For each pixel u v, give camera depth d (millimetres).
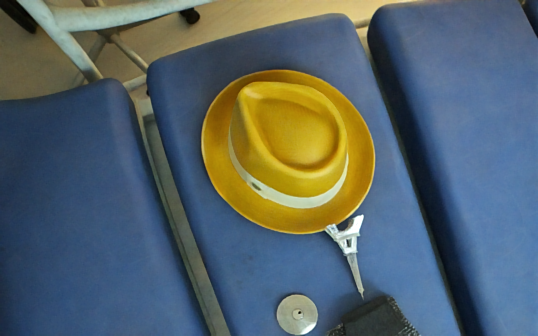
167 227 745
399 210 758
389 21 755
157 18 1225
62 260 661
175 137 692
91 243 670
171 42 1312
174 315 696
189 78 692
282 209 720
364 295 749
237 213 710
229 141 677
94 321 673
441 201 796
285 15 1378
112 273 677
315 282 733
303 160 631
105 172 671
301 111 626
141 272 685
